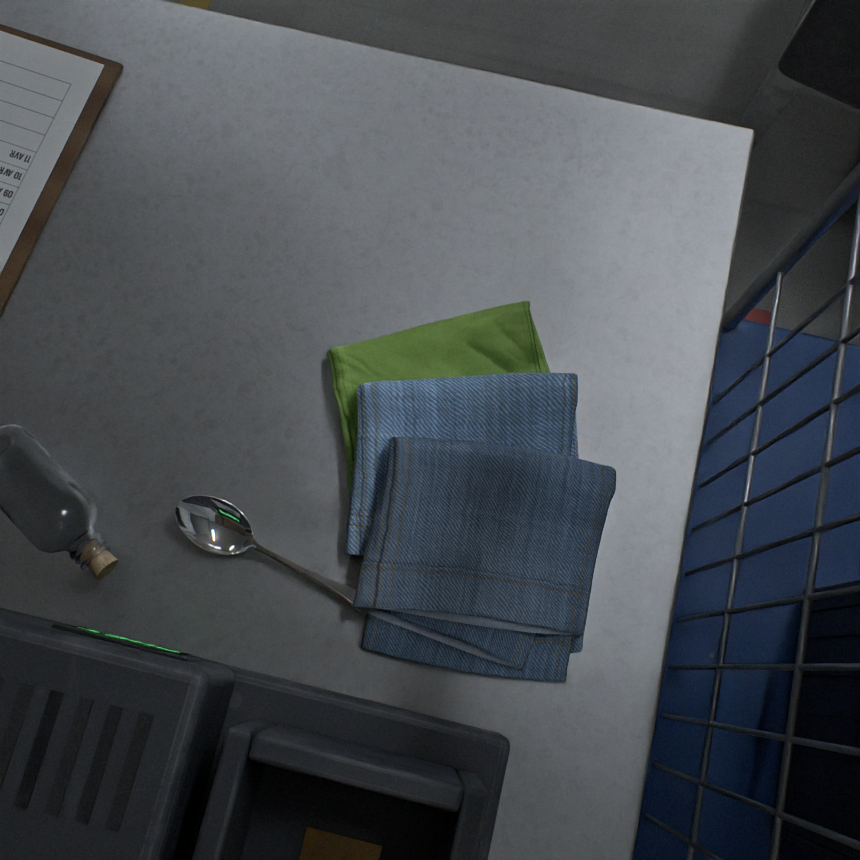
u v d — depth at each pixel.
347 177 0.627
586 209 0.624
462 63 1.677
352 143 0.634
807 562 1.271
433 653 0.548
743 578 1.265
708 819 1.190
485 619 0.547
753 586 1.262
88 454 0.579
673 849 1.181
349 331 0.601
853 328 1.563
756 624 1.250
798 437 1.314
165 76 0.644
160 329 0.599
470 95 0.644
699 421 0.589
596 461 0.582
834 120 1.659
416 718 0.516
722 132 0.639
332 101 0.641
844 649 1.098
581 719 0.544
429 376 0.583
